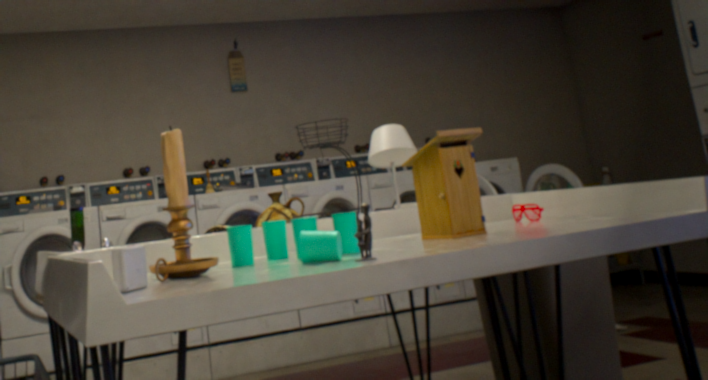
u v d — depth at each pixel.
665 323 4.606
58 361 2.586
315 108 6.143
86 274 1.367
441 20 6.638
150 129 5.744
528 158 6.583
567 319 2.518
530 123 6.663
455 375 3.985
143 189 5.272
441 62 6.549
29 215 4.476
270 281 1.445
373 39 6.418
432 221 2.033
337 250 1.700
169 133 1.855
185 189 1.838
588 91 6.730
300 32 6.249
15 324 4.333
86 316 1.329
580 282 2.556
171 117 5.807
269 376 4.504
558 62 6.878
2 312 4.327
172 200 1.828
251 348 4.673
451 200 1.981
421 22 6.579
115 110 5.703
